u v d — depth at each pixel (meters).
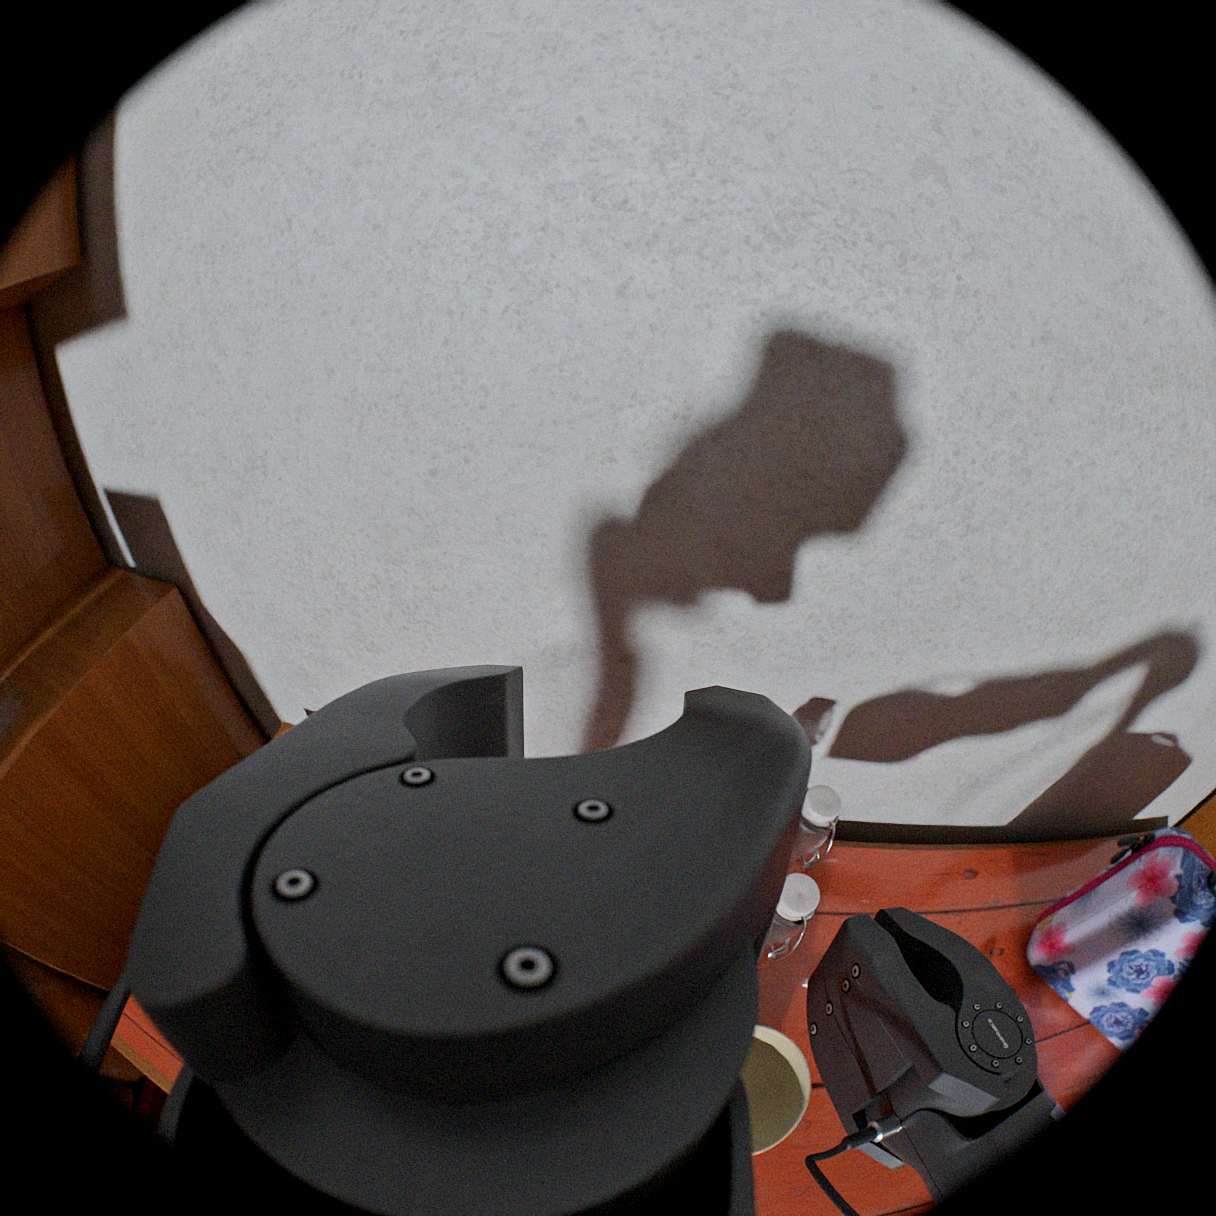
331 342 0.244
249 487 0.325
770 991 0.311
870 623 0.299
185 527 0.370
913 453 0.226
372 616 0.386
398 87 0.146
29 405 0.262
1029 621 0.268
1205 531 0.177
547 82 0.144
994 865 0.384
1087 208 0.111
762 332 0.208
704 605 0.316
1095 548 0.221
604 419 0.252
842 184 0.153
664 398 0.239
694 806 0.054
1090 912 0.227
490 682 0.111
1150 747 0.313
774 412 0.232
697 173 0.166
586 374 0.238
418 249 0.206
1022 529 0.232
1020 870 0.373
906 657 0.310
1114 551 0.217
